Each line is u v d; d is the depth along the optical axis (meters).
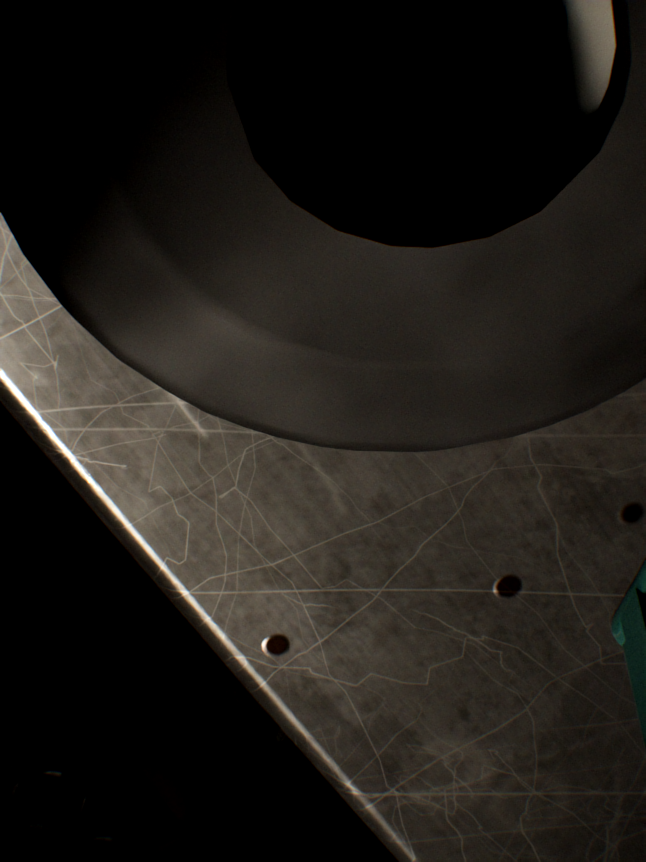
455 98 0.157
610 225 0.129
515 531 0.286
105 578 1.068
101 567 1.066
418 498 0.282
